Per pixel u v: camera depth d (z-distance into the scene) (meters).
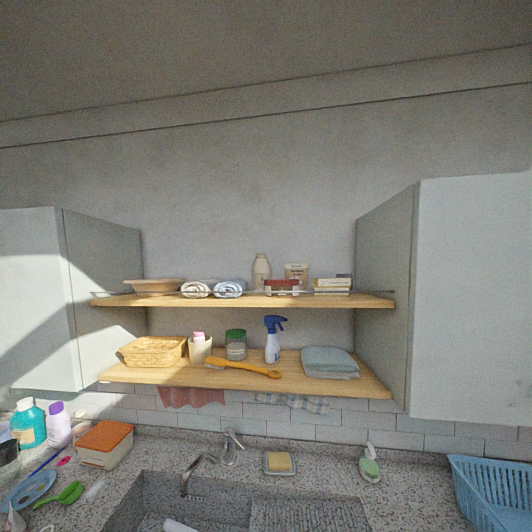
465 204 0.362
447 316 0.384
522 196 0.350
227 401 0.783
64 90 0.621
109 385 0.851
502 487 0.591
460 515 0.550
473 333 0.381
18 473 0.688
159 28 0.468
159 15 0.444
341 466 0.693
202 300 0.513
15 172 0.828
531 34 0.492
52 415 0.781
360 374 0.557
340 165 0.659
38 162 0.809
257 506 0.626
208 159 0.716
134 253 0.742
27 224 0.492
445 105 0.605
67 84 0.601
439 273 0.379
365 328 0.608
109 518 0.558
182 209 0.747
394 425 0.705
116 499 0.603
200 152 0.717
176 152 0.729
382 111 0.628
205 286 0.540
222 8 0.434
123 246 0.689
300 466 0.696
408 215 0.401
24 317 0.520
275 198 0.697
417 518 0.545
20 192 0.834
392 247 0.458
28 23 0.454
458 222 0.367
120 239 0.677
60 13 0.438
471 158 0.608
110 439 0.721
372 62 0.552
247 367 0.571
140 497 0.681
